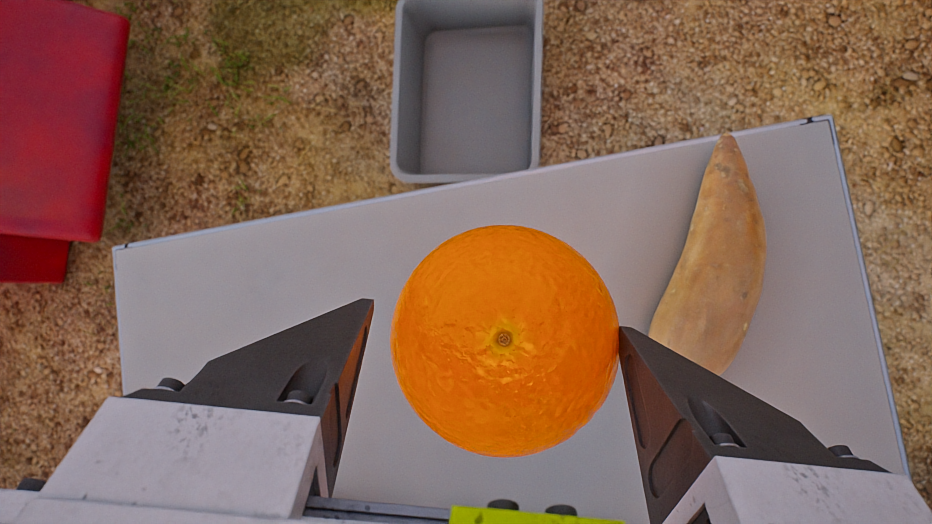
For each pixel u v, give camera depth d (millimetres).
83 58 1022
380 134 1222
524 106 1154
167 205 1323
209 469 91
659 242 385
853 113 1027
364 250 431
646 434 141
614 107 1119
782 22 1065
